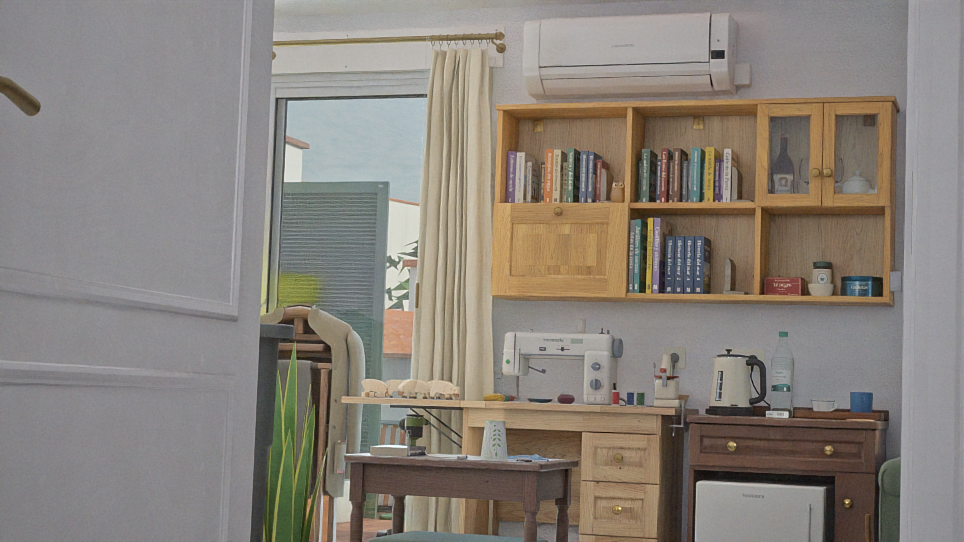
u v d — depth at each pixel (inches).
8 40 63.40
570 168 251.55
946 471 76.20
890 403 240.19
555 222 247.86
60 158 67.46
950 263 76.92
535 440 254.26
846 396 242.19
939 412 76.52
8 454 63.88
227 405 84.44
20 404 64.69
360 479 184.32
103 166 71.11
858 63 245.71
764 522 224.60
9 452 63.95
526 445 254.63
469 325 253.11
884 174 233.51
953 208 77.09
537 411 238.44
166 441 77.66
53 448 67.27
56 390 67.44
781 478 244.08
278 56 274.24
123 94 72.83
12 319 64.01
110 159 71.72
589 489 234.40
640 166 249.60
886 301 232.58
